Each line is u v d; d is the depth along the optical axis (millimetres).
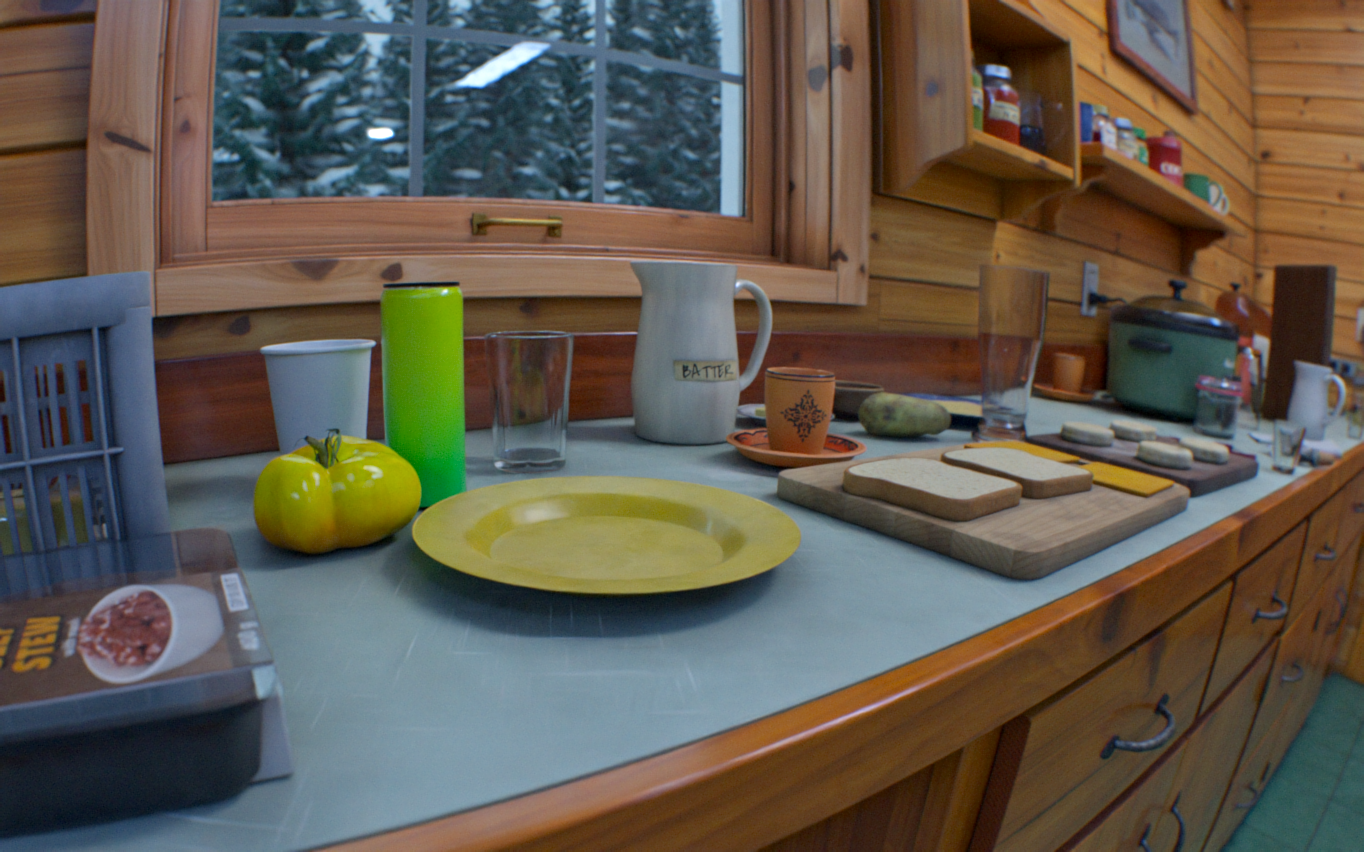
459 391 547
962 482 512
